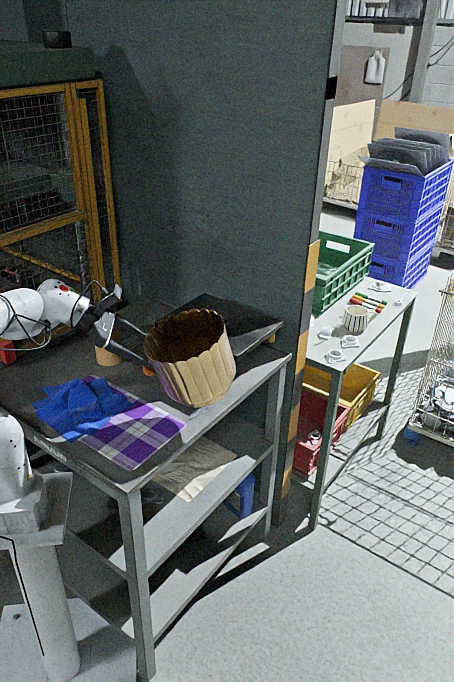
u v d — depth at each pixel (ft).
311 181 4.700
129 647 5.729
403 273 12.168
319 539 7.000
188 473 5.631
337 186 18.507
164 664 5.637
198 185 5.481
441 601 6.304
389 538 7.036
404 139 12.337
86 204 5.507
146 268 6.505
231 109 4.880
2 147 7.243
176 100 5.204
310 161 4.626
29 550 4.304
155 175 5.780
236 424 6.308
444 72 21.373
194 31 4.774
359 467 8.109
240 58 4.617
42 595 4.633
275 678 5.544
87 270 5.779
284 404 6.057
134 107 5.558
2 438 3.730
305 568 6.635
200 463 5.756
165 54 5.059
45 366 5.298
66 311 3.865
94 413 4.562
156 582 5.715
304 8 4.125
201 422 4.642
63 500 4.348
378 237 12.147
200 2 4.623
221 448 5.958
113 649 5.708
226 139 5.046
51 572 4.587
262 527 6.853
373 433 8.763
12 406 4.769
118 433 4.490
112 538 4.934
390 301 7.052
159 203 5.918
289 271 5.246
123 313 6.230
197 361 3.935
